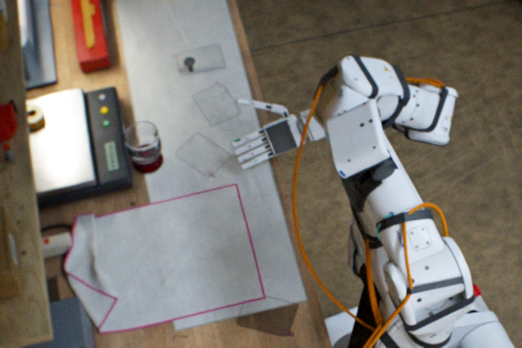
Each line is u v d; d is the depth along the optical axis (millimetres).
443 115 2295
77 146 2533
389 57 3967
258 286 2413
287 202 2535
